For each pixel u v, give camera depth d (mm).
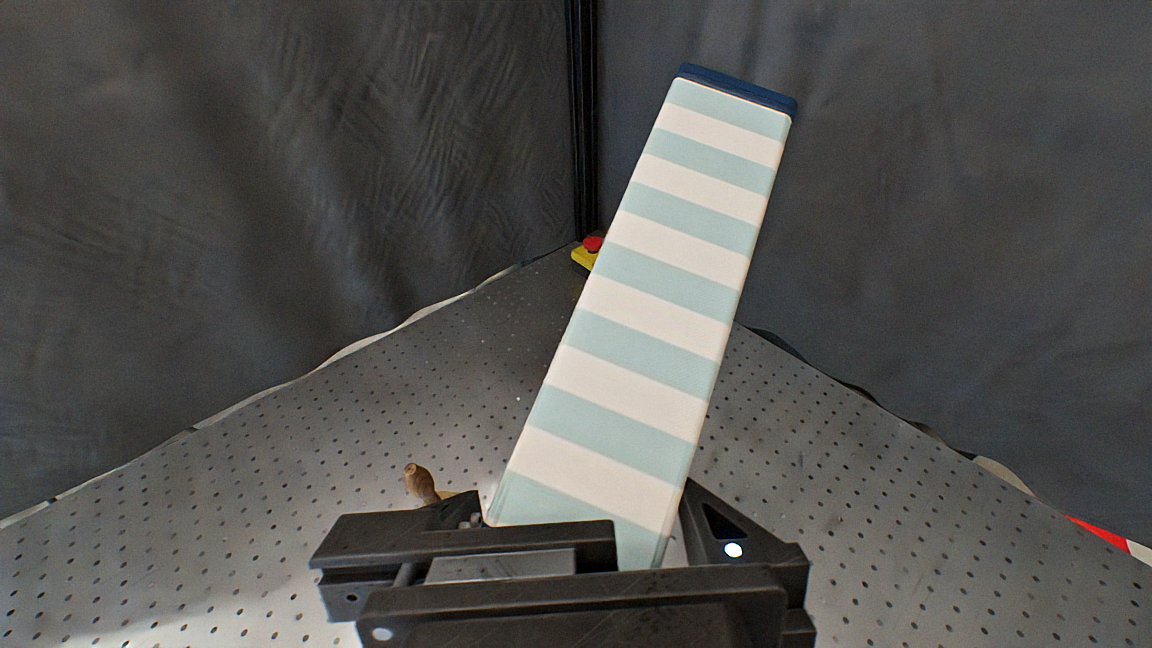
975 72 393
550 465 160
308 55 505
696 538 145
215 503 547
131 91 426
